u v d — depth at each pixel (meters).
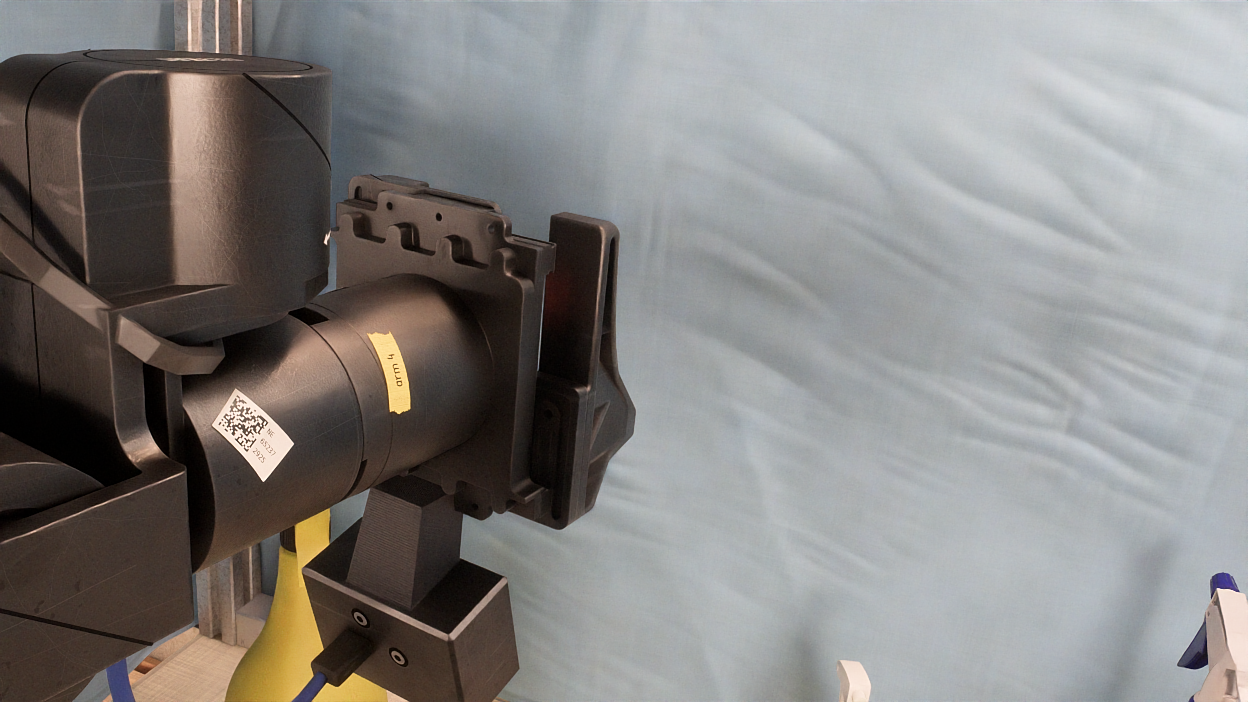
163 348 0.197
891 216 0.649
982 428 0.663
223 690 0.828
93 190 0.190
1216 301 0.599
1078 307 0.622
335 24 0.735
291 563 0.655
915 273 0.651
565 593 0.804
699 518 0.761
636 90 0.677
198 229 0.209
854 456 0.701
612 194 0.701
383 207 0.321
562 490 0.329
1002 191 0.619
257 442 0.231
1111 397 0.630
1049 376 0.639
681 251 0.704
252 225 0.214
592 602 0.801
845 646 0.741
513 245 0.299
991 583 0.688
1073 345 0.629
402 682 0.344
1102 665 0.683
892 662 0.729
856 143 0.646
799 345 0.697
